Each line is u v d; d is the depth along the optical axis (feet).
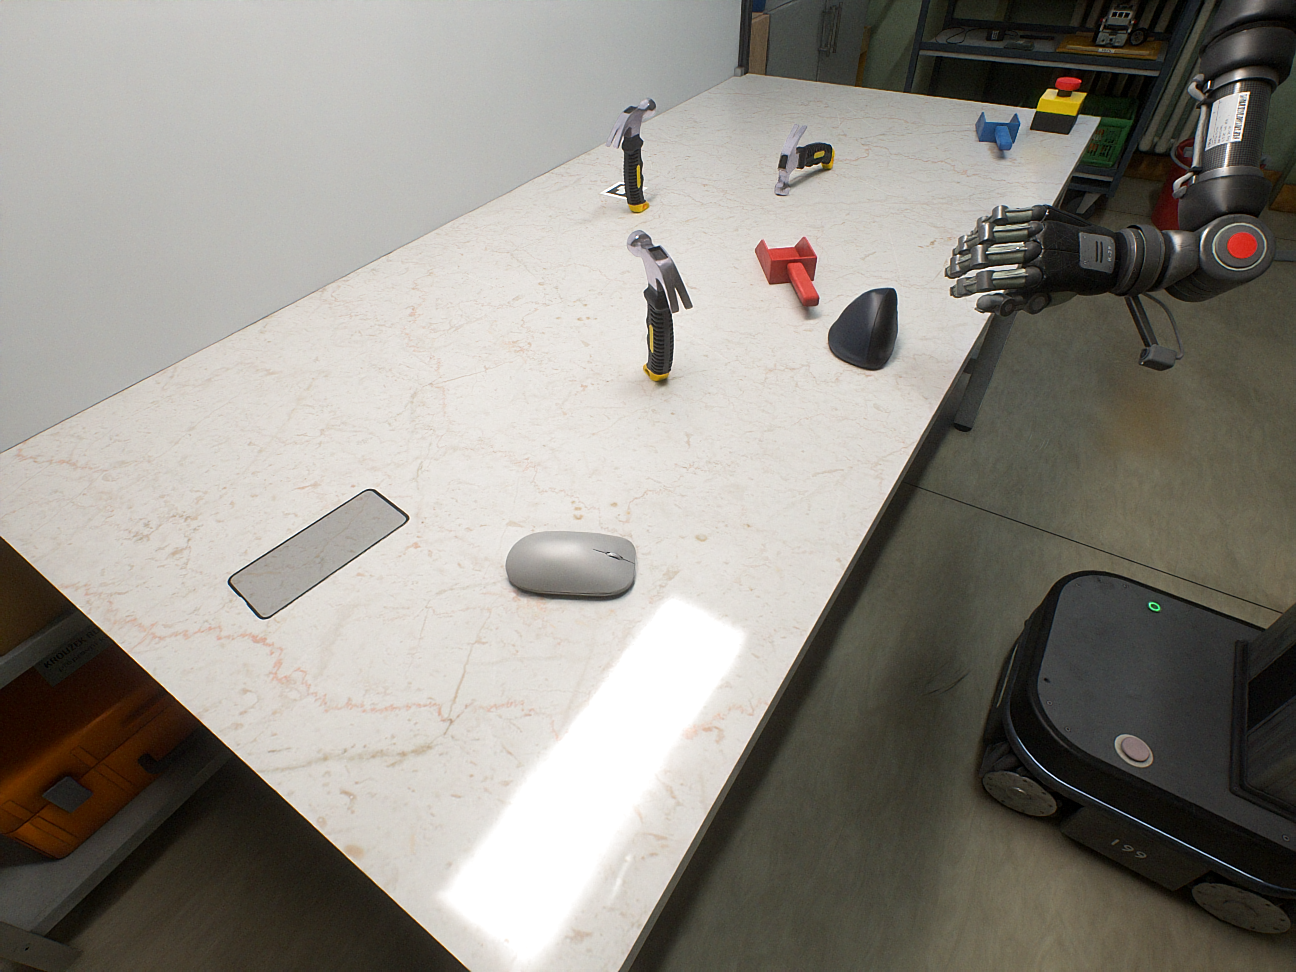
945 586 4.805
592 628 1.696
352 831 1.370
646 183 3.788
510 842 1.344
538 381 2.465
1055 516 5.239
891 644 4.486
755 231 3.296
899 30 9.969
